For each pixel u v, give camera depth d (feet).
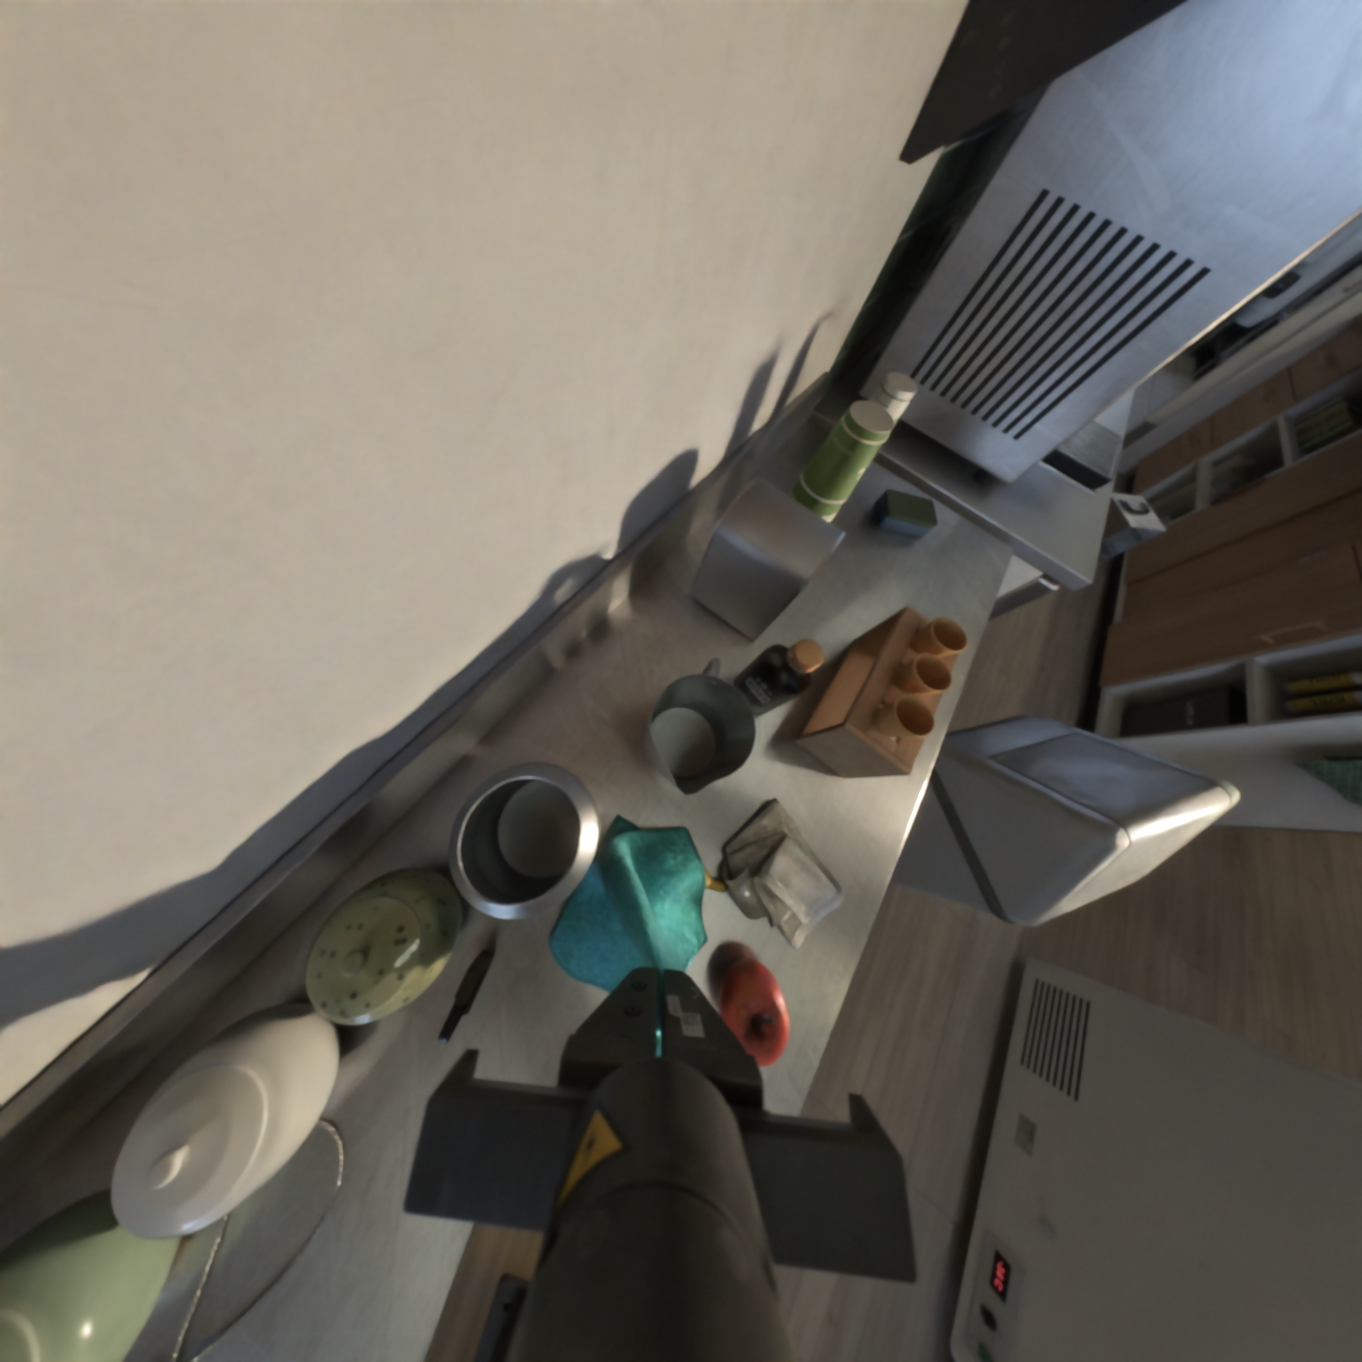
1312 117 1.078
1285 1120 2.240
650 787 1.268
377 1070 0.909
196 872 0.669
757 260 0.874
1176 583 5.457
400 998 0.812
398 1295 0.786
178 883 0.651
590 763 1.268
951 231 2.253
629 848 1.106
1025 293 1.608
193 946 0.758
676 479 1.310
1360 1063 4.106
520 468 0.685
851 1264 0.303
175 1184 0.648
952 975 3.814
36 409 0.270
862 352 2.525
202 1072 0.713
